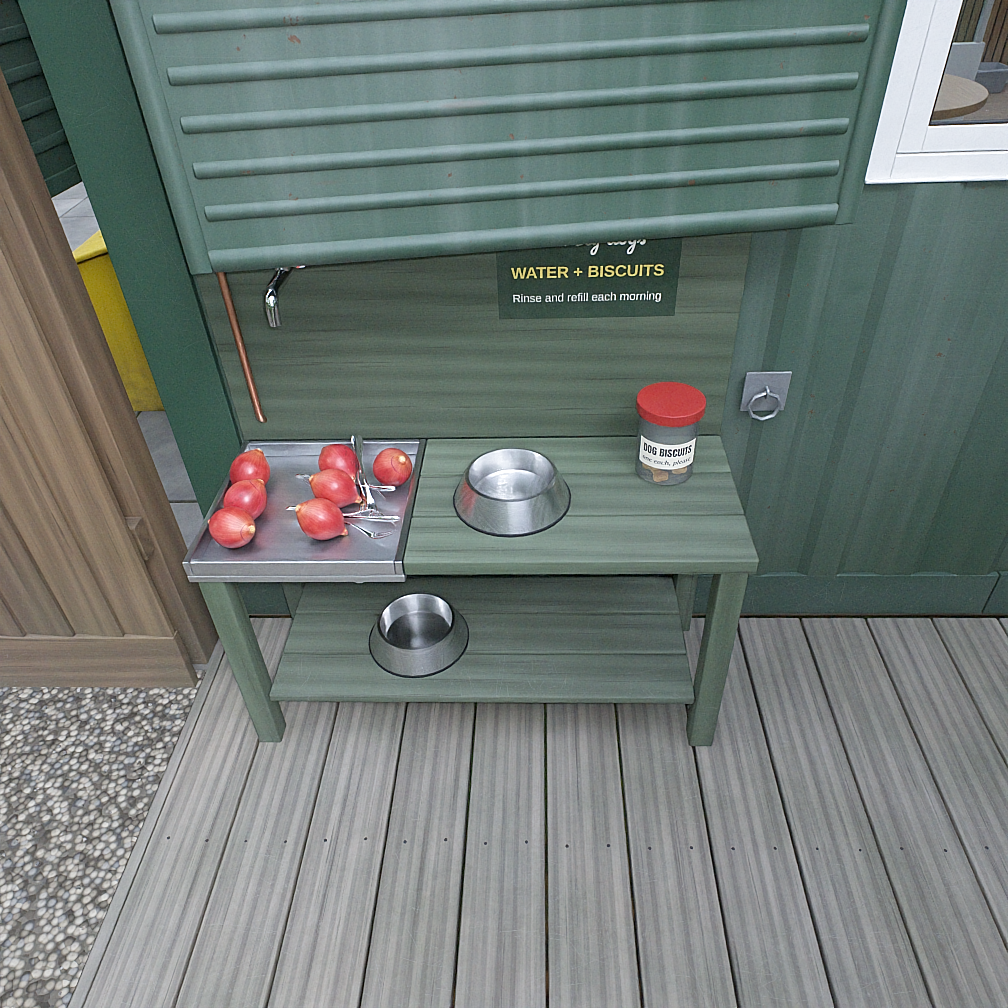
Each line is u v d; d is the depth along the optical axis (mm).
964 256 1296
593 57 997
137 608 1573
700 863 1373
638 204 1122
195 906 1350
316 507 1314
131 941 1309
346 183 1065
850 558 1719
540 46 983
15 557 1493
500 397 1470
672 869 1367
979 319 1351
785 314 1358
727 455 1561
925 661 1693
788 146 1094
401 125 1027
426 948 1283
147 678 1702
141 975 1268
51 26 1124
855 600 1781
